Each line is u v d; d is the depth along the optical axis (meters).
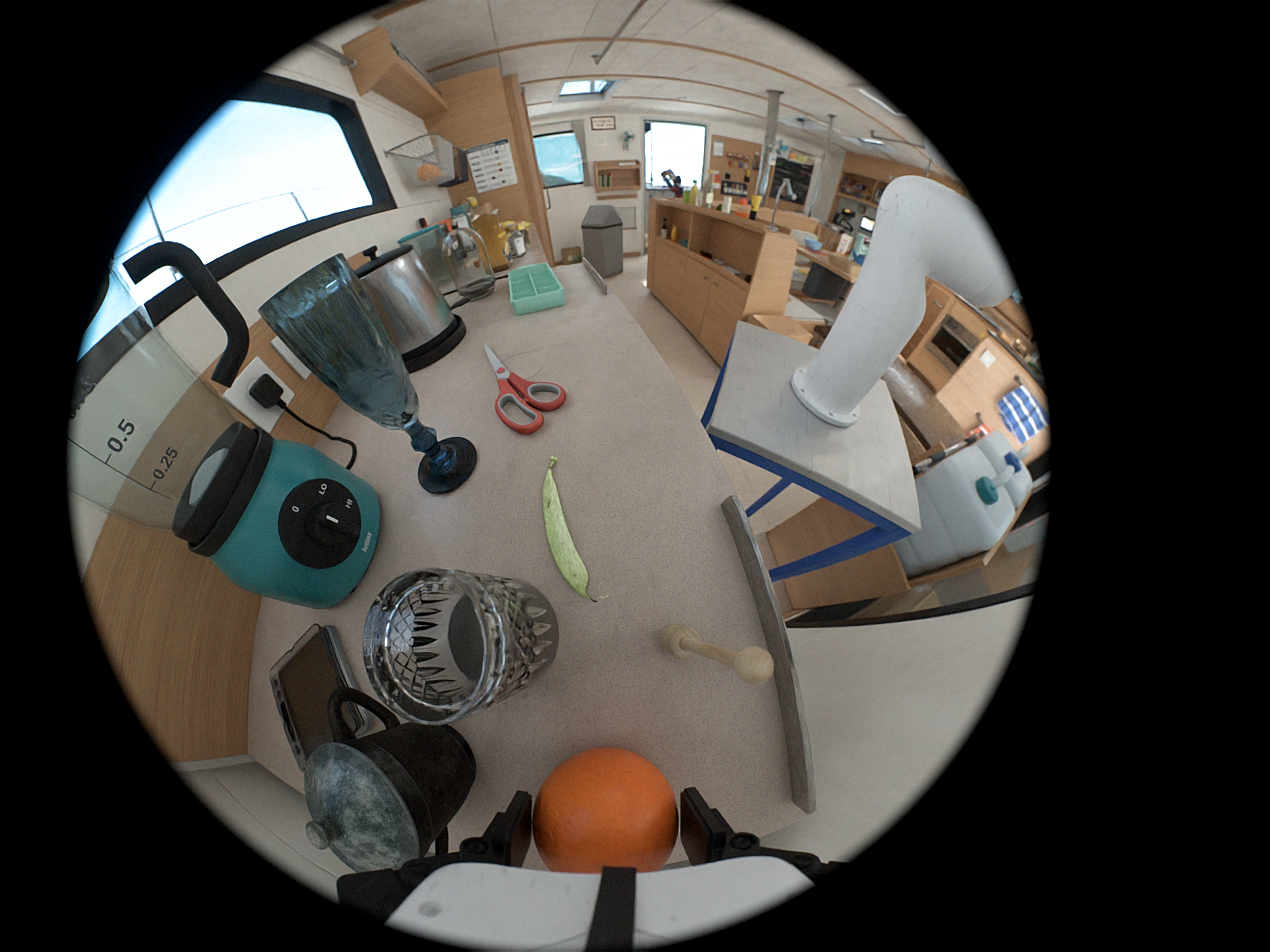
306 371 0.306
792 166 1.534
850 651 0.253
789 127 1.041
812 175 1.643
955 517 0.207
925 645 0.127
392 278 0.269
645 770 0.074
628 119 1.568
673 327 1.878
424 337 0.349
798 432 0.260
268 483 0.119
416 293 0.305
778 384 0.308
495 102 0.624
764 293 1.000
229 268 0.154
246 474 0.104
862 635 0.277
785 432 0.264
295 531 0.128
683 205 1.203
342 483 0.183
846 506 0.224
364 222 0.433
